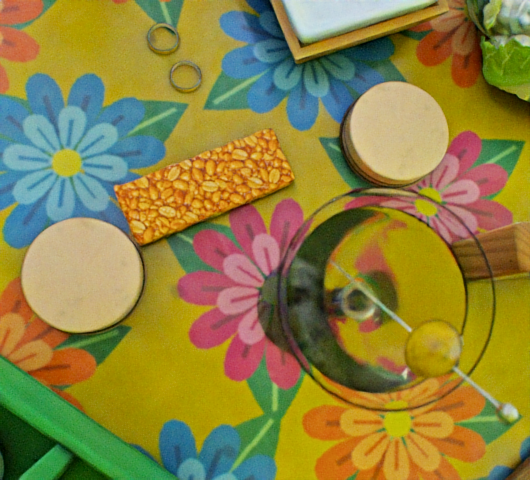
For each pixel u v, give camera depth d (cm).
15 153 37.1
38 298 33.9
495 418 39.1
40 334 35.7
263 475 36.4
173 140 38.7
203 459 36.0
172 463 35.7
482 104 42.3
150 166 38.2
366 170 38.8
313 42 37.3
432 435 38.3
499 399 39.3
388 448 37.8
